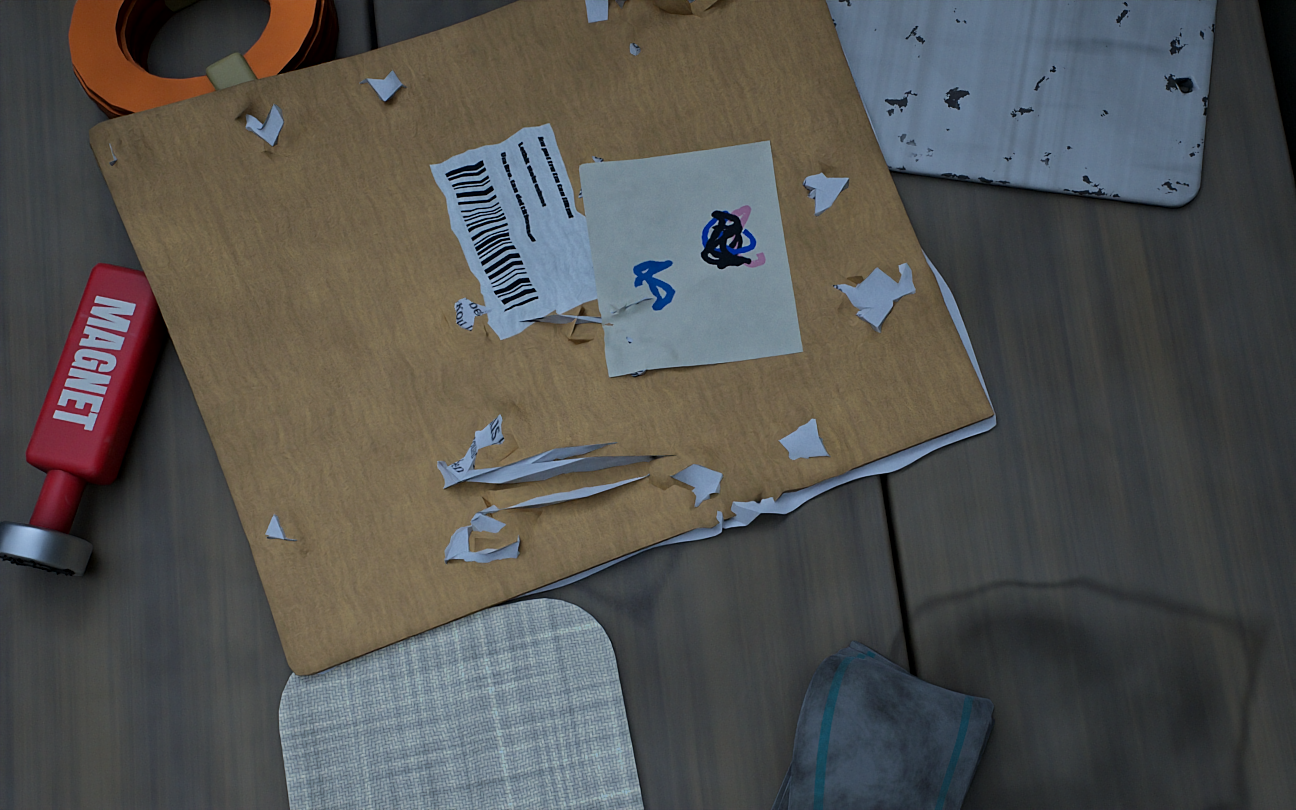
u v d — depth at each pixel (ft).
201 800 1.500
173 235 1.545
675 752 1.517
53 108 1.653
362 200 1.594
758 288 1.606
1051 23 1.680
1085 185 1.640
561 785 1.501
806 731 1.414
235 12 1.681
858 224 1.622
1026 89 1.663
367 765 1.502
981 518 1.574
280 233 1.575
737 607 1.550
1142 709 1.535
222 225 1.560
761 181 1.626
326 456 1.558
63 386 1.516
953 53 1.671
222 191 1.559
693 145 1.625
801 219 1.622
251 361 1.562
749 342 1.593
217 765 1.508
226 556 1.552
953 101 1.659
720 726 1.523
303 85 1.574
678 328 1.591
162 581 1.546
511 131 1.618
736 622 1.546
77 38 1.586
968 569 1.562
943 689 1.461
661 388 1.579
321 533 1.541
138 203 1.536
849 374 1.587
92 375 1.519
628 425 1.566
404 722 1.512
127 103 1.572
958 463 1.587
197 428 1.581
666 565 1.558
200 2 1.683
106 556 1.550
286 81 1.568
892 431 1.574
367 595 1.526
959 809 1.444
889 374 1.588
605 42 1.609
